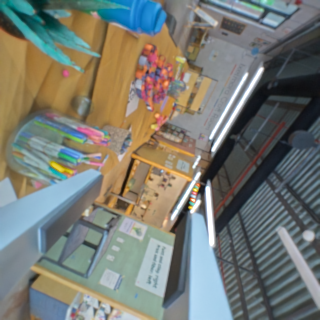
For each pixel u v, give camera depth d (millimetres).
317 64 4593
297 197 3188
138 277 2585
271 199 3959
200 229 64
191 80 5545
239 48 8343
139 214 8268
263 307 2908
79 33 539
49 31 285
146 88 1280
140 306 2285
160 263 2895
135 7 424
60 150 473
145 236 3269
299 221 2408
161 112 2750
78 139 497
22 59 413
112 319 3913
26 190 623
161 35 1232
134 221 3491
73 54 553
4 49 370
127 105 1202
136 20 438
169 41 1478
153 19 432
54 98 559
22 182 587
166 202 7594
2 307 2494
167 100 2792
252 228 4102
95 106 775
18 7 217
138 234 3253
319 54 4648
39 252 53
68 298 2880
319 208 2738
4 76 393
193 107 5885
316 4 3777
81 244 2731
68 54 535
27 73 440
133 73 1061
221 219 4140
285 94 3723
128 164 6438
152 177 7187
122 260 2730
